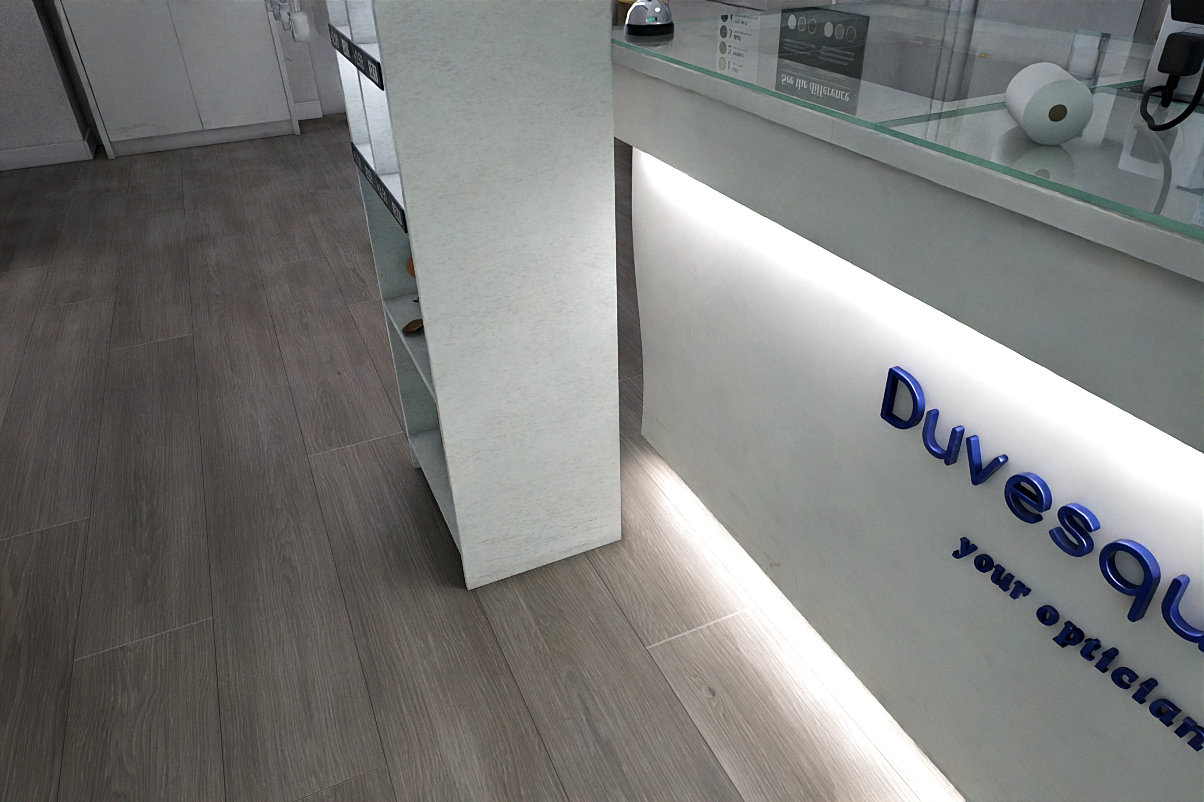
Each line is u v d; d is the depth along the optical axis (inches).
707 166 47.41
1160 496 29.09
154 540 68.07
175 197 144.39
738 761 49.71
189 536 68.38
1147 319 25.68
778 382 50.19
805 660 55.94
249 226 130.95
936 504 39.89
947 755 43.99
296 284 111.29
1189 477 27.94
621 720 52.34
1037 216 27.02
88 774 50.13
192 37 162.11
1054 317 28.74
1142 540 30.16
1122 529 30.82
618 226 126.60
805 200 39.89
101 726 52.99
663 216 58.70
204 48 163.83
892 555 44.07
